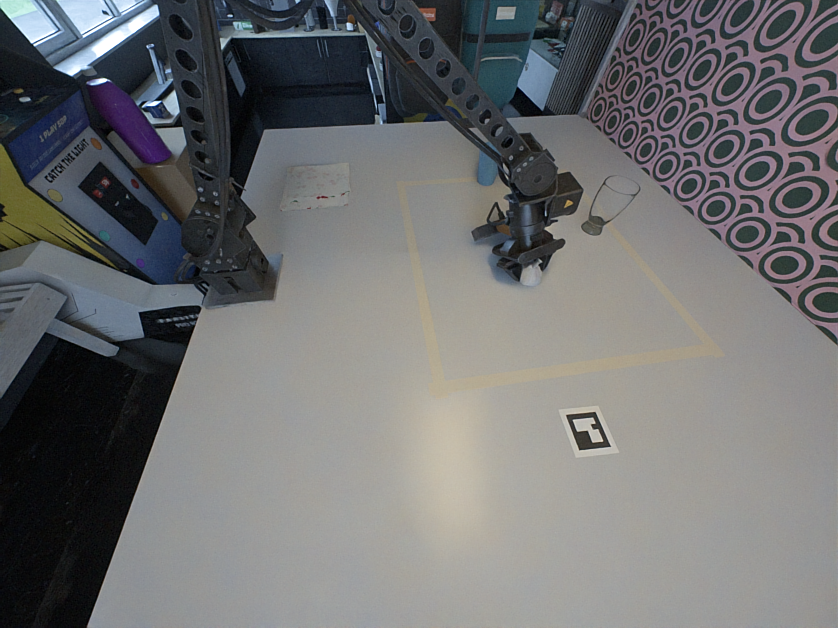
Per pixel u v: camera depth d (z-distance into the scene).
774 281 0.602
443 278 0.603
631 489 0.391
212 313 0.542
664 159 0.801
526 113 3.069
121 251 1.226
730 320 0.555
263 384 0.465
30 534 0.995
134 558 0.341
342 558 0.344
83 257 1.140
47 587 0.921
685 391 0.472
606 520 0.371
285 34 2.880
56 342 1.318
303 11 0.287
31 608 0.894
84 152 1.131
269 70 3.096
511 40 1.047
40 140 0.939
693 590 0.335
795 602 0.331
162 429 0.423
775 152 0.579
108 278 1.188
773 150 0.582
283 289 0.578
